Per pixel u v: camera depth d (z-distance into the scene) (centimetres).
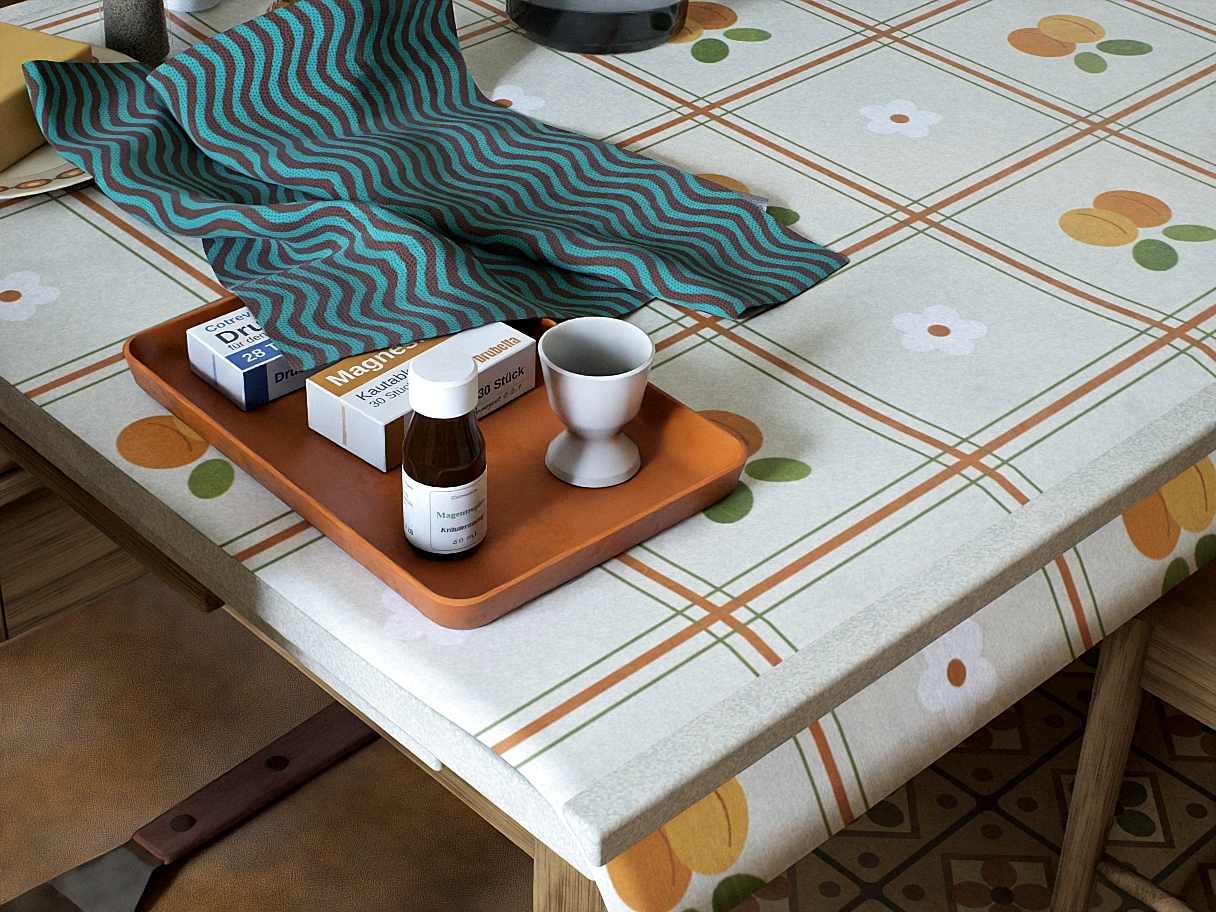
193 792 121.0
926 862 182.5
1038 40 135.6
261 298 103.4
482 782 84.1
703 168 120.8
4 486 149.4
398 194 114.5
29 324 105.9
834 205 118.0
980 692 93.2
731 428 100.7
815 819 87.2
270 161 116.7
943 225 116.6
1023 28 137.0
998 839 184.9
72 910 113.4
